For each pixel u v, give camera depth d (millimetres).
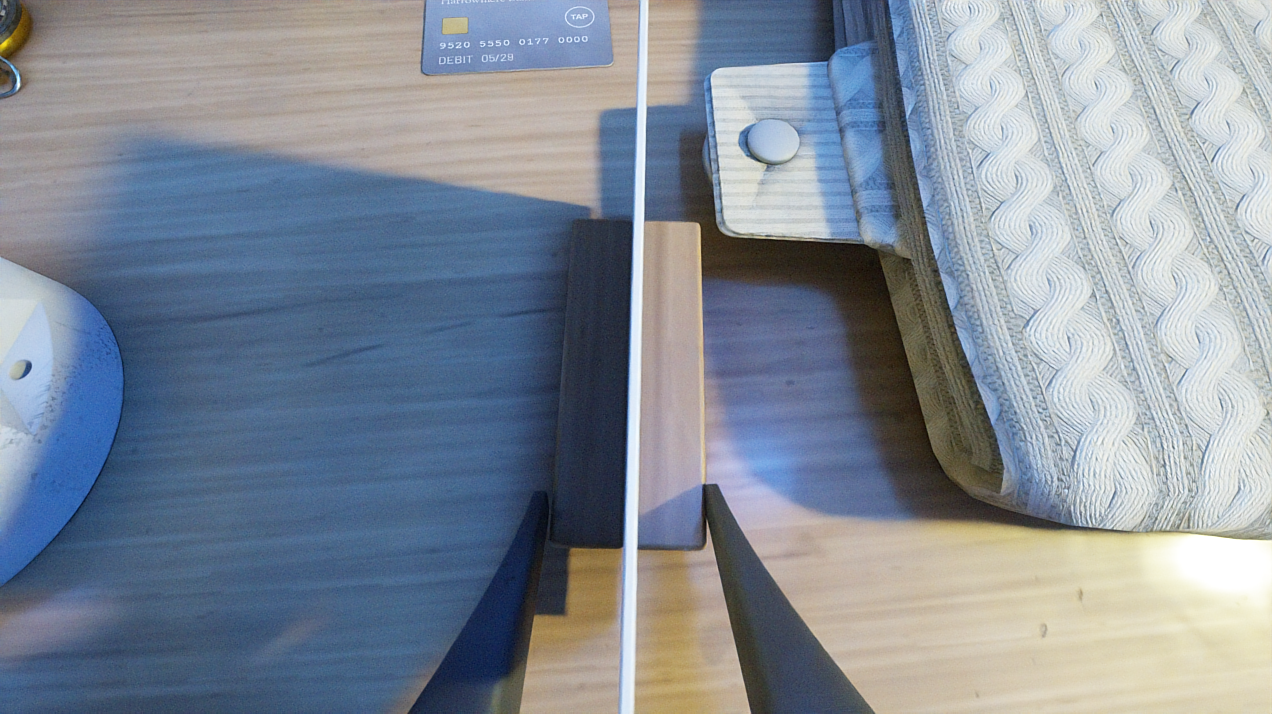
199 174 196
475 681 83
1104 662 148
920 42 160
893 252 158
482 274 185
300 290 181
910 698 144
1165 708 145
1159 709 145
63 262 183
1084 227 137
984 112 149
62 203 191
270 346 174
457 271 185
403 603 149
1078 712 144
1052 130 147
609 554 155
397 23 224
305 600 149
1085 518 124
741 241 192
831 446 167
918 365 168
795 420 170
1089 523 124
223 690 141
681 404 144
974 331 132
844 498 162
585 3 230
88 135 201
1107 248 135
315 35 221
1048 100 151
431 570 152
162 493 158
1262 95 151
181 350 173
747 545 113
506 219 193
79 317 164
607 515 133
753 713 90
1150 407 122
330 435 165
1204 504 122
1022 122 148
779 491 162
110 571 150
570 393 144
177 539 153
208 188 194
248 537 154
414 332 177
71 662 142
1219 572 157
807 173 167
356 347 175
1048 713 144
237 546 153
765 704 83
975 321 132
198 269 183
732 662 146
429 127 206
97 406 158
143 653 143
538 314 180
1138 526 123
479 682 83
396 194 195
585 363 147
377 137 204
